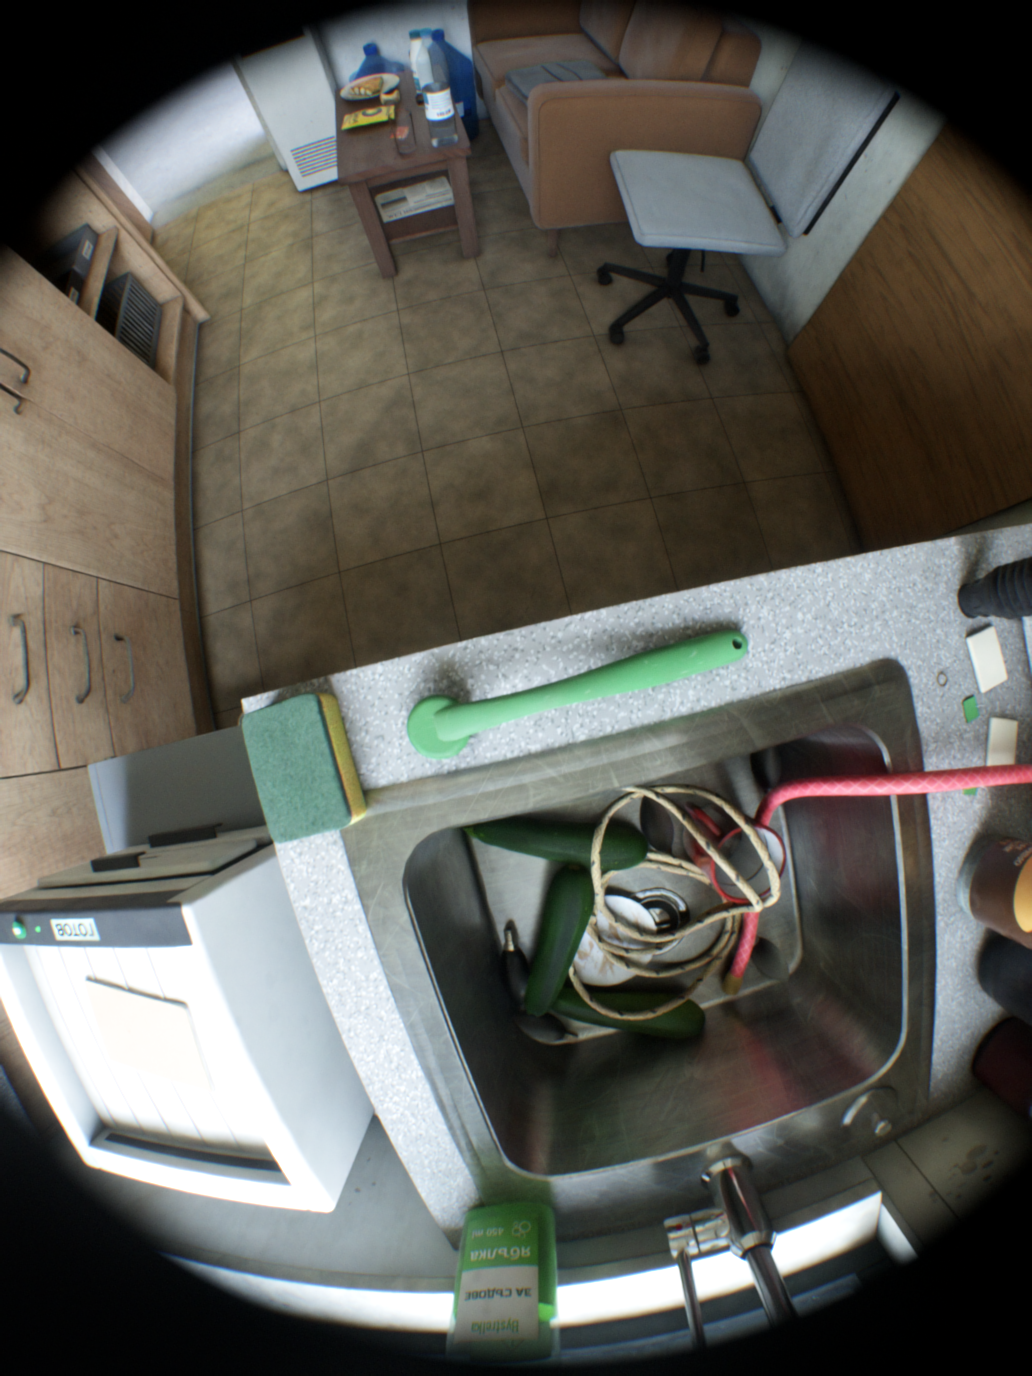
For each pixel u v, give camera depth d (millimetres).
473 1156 273
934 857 289
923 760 294
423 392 1254
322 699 274
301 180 1255
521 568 1223
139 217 1208
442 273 1283
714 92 695
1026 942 214
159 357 1099
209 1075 278
